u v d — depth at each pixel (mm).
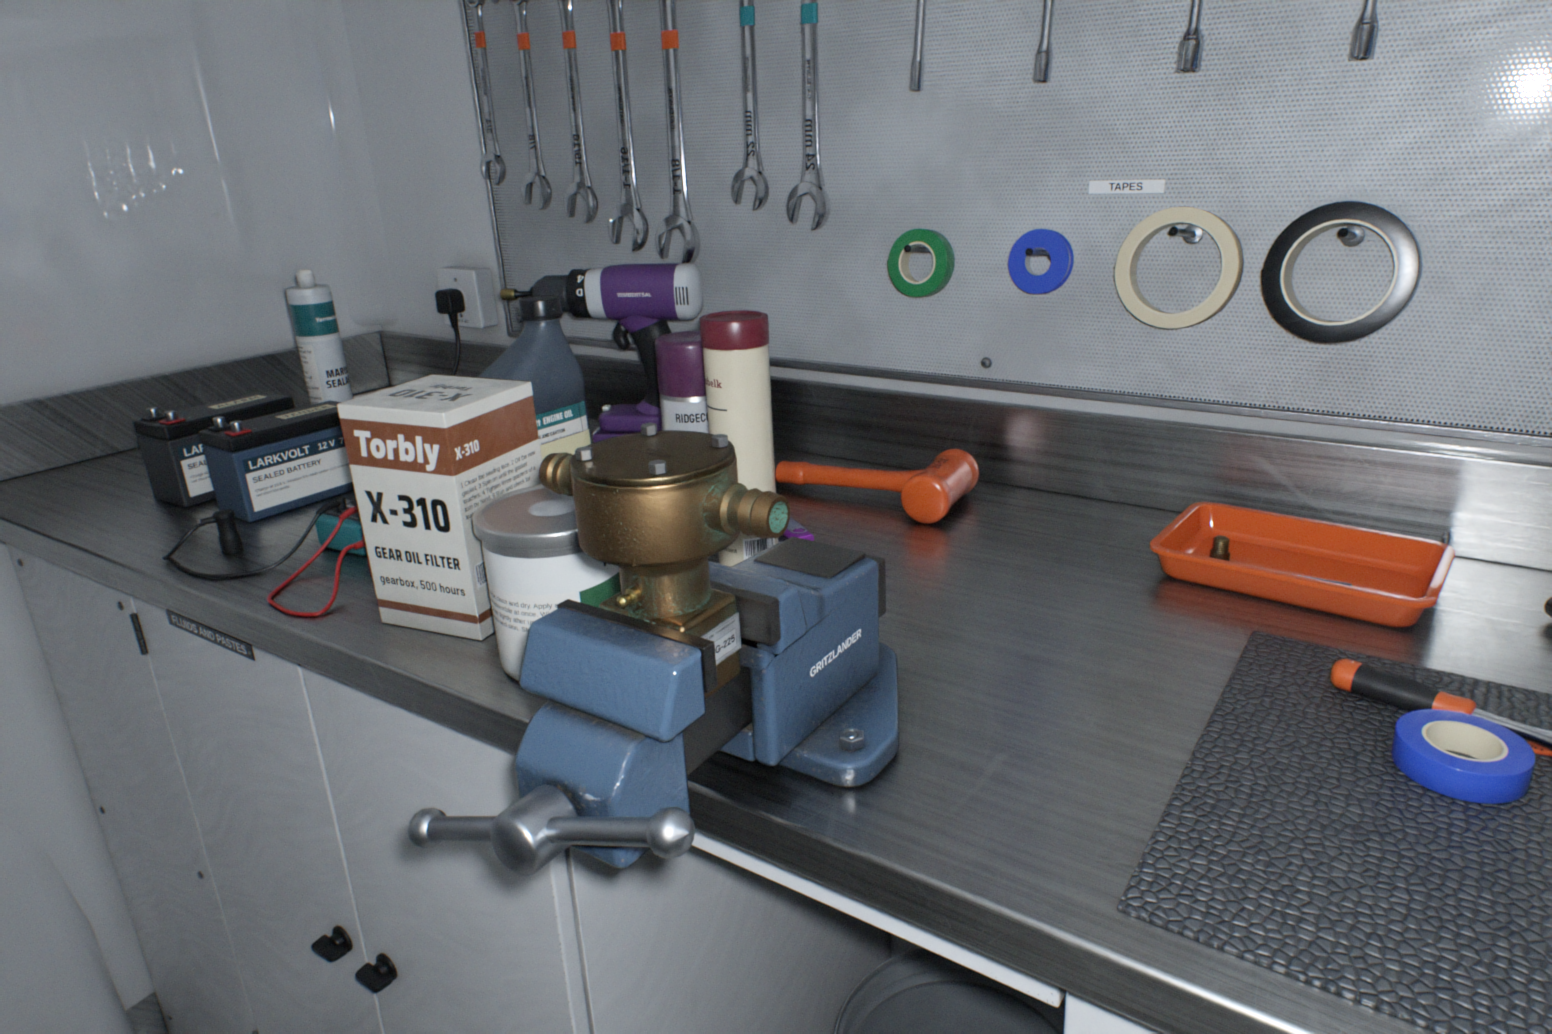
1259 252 913
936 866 541
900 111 1040
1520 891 509
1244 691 690
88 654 1245
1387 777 598
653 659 491
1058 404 1064
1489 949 475
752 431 827
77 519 1116
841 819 581
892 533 987
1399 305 794
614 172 1273
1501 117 780
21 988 1363
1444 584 841
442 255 1532
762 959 1134
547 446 948
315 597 898
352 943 1080
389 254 1601
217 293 1449
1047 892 521
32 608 1303
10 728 1324
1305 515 948
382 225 1587
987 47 972
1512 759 579
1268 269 838
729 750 614
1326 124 842
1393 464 895
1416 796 581
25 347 1270
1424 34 790
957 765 625
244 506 1077
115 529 1081
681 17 1149
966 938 529
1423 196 835
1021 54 957
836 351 1173
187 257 1409
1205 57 875
